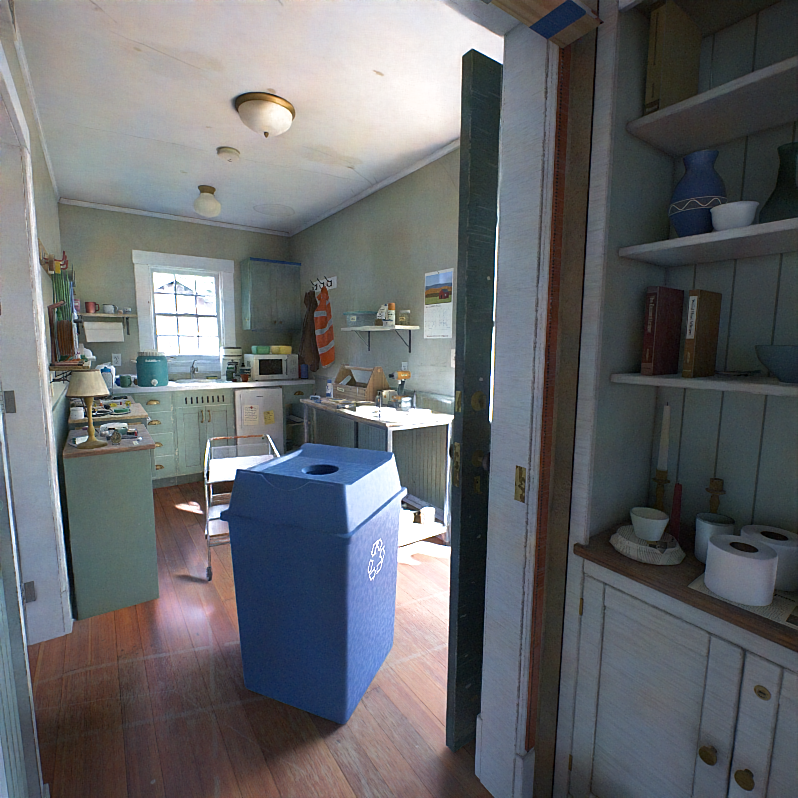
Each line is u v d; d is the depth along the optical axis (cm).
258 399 417.6
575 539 109.2
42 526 182.3
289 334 492.7
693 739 89.9
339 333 398.3
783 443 102.7
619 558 101.0
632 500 123.9
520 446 108.3
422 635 193.6
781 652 76.3
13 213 167.0
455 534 128.7
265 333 477.1
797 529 101.5
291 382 434.5
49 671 169.7
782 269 100.9
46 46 177.2
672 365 111.7
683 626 89.5
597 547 106.5
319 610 142.7
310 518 138.6
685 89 105.1
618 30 93.5
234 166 300.3
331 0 153.1
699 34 106.4
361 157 284.4
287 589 146.7
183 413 383.0
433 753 137.4
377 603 163.7
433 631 196.3
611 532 115.0
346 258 378.8
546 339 102.4
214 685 164.0
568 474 109.5
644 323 106.1
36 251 177.4
